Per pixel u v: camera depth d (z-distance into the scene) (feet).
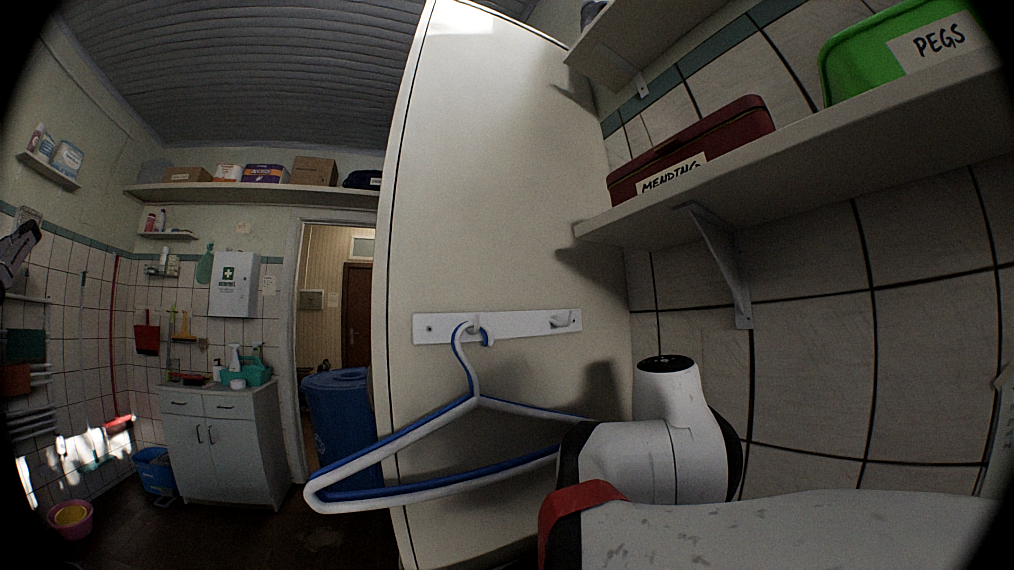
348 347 10.156
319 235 10.063
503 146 1.226
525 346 1.111
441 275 0.981
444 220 1.020
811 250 0.636
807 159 0.360
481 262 1.072
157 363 2.647
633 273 1.491
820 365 0.577
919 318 0.252
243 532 1.986
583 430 0.707
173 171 2.758
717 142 0.570
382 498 0.611
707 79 0.942
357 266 10.746
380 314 0.855
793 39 0.498
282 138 4.598
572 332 1.232
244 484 2.618
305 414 7.871
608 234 0.994
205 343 3.454
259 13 1.710
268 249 4.514
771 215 0.712
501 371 1.038
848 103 0.206
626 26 1.008
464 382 0.956
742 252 0.891
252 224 4.343
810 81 0.508
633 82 1.396
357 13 2.397
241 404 2.996
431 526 0.771
